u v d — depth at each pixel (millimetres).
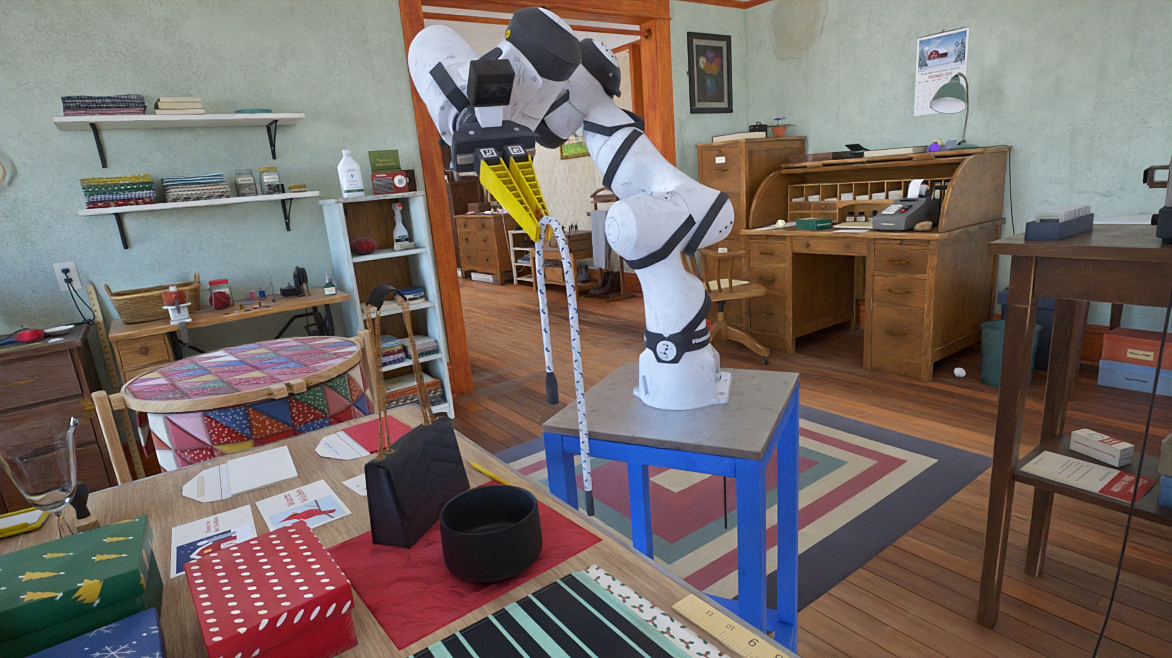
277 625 522
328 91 2903
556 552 695
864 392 3067
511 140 659
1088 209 1338
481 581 631
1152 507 1214
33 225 2361
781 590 1360
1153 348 2712
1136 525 1835
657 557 1881
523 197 601
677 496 2226
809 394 3103
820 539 1899
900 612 1573
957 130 3476
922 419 2699
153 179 2562
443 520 672
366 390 1448
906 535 1889
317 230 2972
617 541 705
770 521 2019
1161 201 2838
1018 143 3250
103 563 584
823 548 1854
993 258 3384
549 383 639
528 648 550
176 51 2539
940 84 3490
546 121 1151
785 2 4160
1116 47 2849
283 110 2805
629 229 1008
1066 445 1494
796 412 1241
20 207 2331
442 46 719
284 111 2808
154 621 548
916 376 3179
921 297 3068
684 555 1879
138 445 2665
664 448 1003
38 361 2062
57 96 2343
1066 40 2994
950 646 1450
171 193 2409
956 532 1882
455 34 751
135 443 2574
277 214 2859
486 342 4709
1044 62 3084
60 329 2257
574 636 560
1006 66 3219
